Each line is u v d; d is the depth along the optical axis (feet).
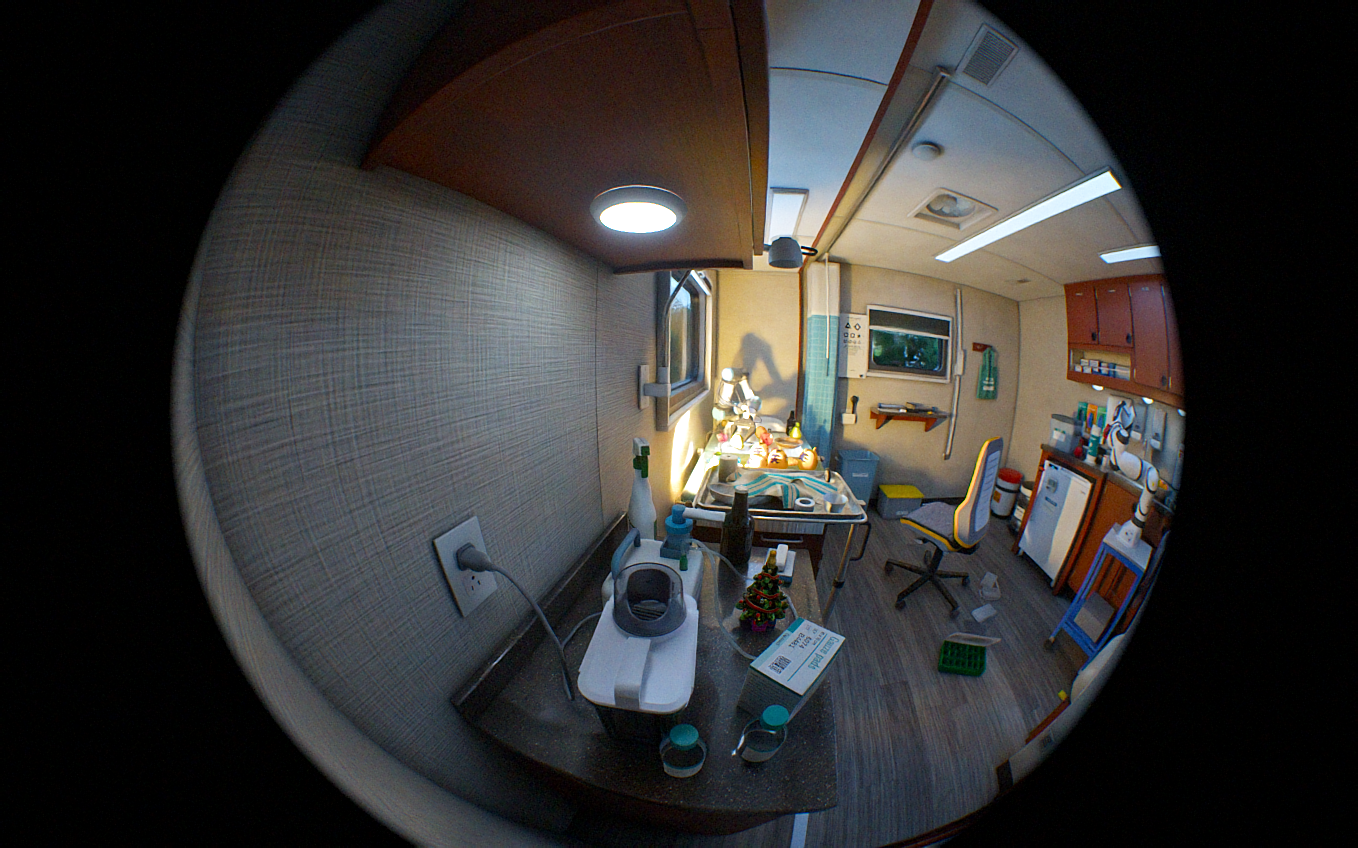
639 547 1.769
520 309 1.257
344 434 0.520
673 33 0.275
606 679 0.735
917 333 7.128
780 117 1.949
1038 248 2.611
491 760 0.680
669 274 3.112
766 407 8.413
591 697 0.660
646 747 0.758
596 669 0.771
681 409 4.264
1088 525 1.924
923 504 7.907
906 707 2.140
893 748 1.567
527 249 1.228
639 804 0.633
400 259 0.632
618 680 0.670
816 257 7.412
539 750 0.652
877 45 0.717
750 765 0.648
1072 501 2.580
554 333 1.539
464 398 0.995
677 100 0.494
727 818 0.544
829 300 6.993
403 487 0.724
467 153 0.563
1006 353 6.407
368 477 0.596
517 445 1.312
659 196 0.983
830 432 7.550
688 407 4.452
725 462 3.222
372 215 0.477
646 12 0.201
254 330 0.198
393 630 0.556
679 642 0.916
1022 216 2.075
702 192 0.999
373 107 0.263
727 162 0.778
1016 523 5.079
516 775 0.769
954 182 2.417
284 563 0.249
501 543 1.180
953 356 7.060
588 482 1.996
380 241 0.539
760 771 0.611
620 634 0.940
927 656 2.890
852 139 2.013
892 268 7.026
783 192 3.381
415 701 0.502
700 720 0.905
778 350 8.082
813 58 1.094
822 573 5.703
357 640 0.402
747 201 0.981
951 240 4.188
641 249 1.704
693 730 0.633
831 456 8.512
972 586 4.011
